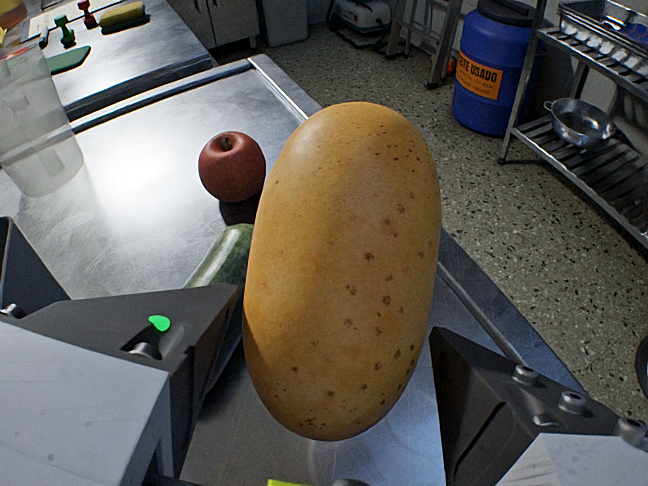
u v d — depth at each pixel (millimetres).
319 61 2374
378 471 236
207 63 589
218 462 245
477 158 1722
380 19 2424
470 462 84
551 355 264
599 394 1043
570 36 1168
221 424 261
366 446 246
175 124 489
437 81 2078
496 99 1642
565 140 1415
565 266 1339
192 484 59
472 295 301
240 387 277
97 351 62
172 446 69
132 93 564
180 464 79
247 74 557
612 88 1417
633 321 1175
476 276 311
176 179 421
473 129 1814
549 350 267
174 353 69
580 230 1435
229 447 251
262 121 476
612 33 1002
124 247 366
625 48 988
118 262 355
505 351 276
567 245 1395
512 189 1591
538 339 273
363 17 2399
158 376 58
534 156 1716
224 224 375
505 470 68
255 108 496
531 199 1551
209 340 90
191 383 80
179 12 2060
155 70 558
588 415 75
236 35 2317
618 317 1191
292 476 237
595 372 1087
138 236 373
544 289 1289
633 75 1006
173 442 69
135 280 341
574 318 1210
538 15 1173
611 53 1052
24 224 399
